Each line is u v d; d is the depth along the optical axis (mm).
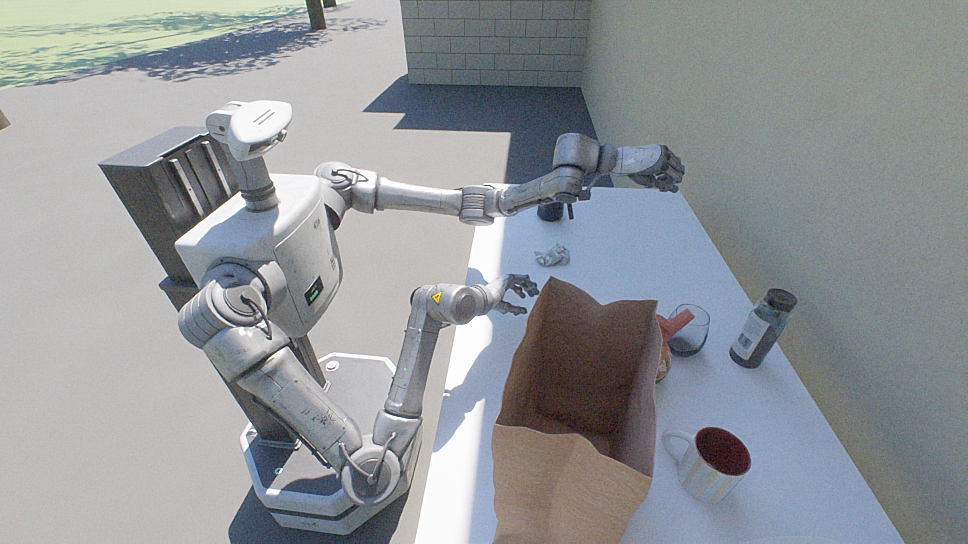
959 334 657
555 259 1185
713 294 1092
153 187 725
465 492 693
